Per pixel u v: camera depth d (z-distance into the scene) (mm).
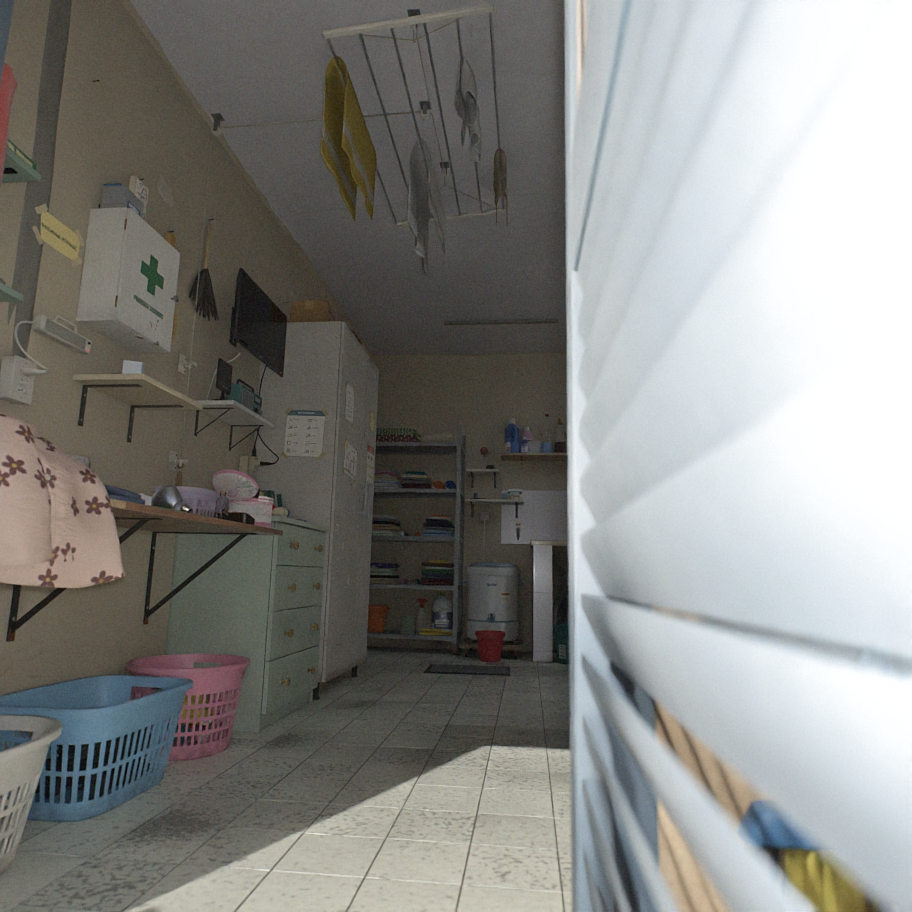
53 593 1752
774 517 172
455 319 4948
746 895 176
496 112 2496
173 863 1337
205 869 1310
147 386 2031
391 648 5242
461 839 1488
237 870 1309
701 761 678
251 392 2962
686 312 287
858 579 145
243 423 3002
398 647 5321
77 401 2007
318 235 3760
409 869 1330
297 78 2566
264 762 2051
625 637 392
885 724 111
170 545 2534
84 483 1319
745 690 180
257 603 2490
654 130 303
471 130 2399
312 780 1884
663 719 688
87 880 1254
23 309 1787
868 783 124
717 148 210
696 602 294
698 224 243
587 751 608
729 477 193
